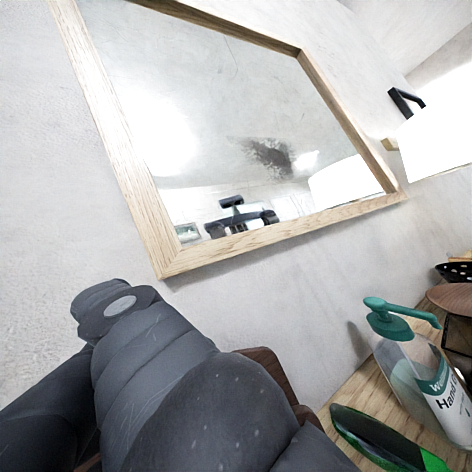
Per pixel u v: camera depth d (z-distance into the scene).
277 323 0.186
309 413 0.107
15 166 0.144
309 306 0.208
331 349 0.200
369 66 0.675
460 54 1.250
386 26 1.039
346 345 0.210
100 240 0.150
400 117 0.606
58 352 0.119
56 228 0.141
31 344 0.116
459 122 0.259
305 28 0.537
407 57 1.324
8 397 0.105
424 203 0.439
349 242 0.276
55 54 0.191
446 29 1.174
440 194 0.504
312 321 0.203
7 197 0.136
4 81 0.163
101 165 0.171
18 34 0.183
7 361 0.110
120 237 0.156
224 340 0.161
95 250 0.146
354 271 0.258
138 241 0.161
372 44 0.828
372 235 0.306
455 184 0.591
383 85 0.660
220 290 0.174
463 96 0.251
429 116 0.290
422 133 0.307
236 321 0.170
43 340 0.118
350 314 0.228
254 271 0.196
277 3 0.516
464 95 0.250
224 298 0.173
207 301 0.166
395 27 1.061
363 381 0.187
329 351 0.198
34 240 0.134
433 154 0.298
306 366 0.182
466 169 0.717
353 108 0.469
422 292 0.307
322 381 0.183
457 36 1.233
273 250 0.215
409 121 0.323
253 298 0.185
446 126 0.273
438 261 0.366
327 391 0.182
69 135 0.169
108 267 0.146
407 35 1.138
